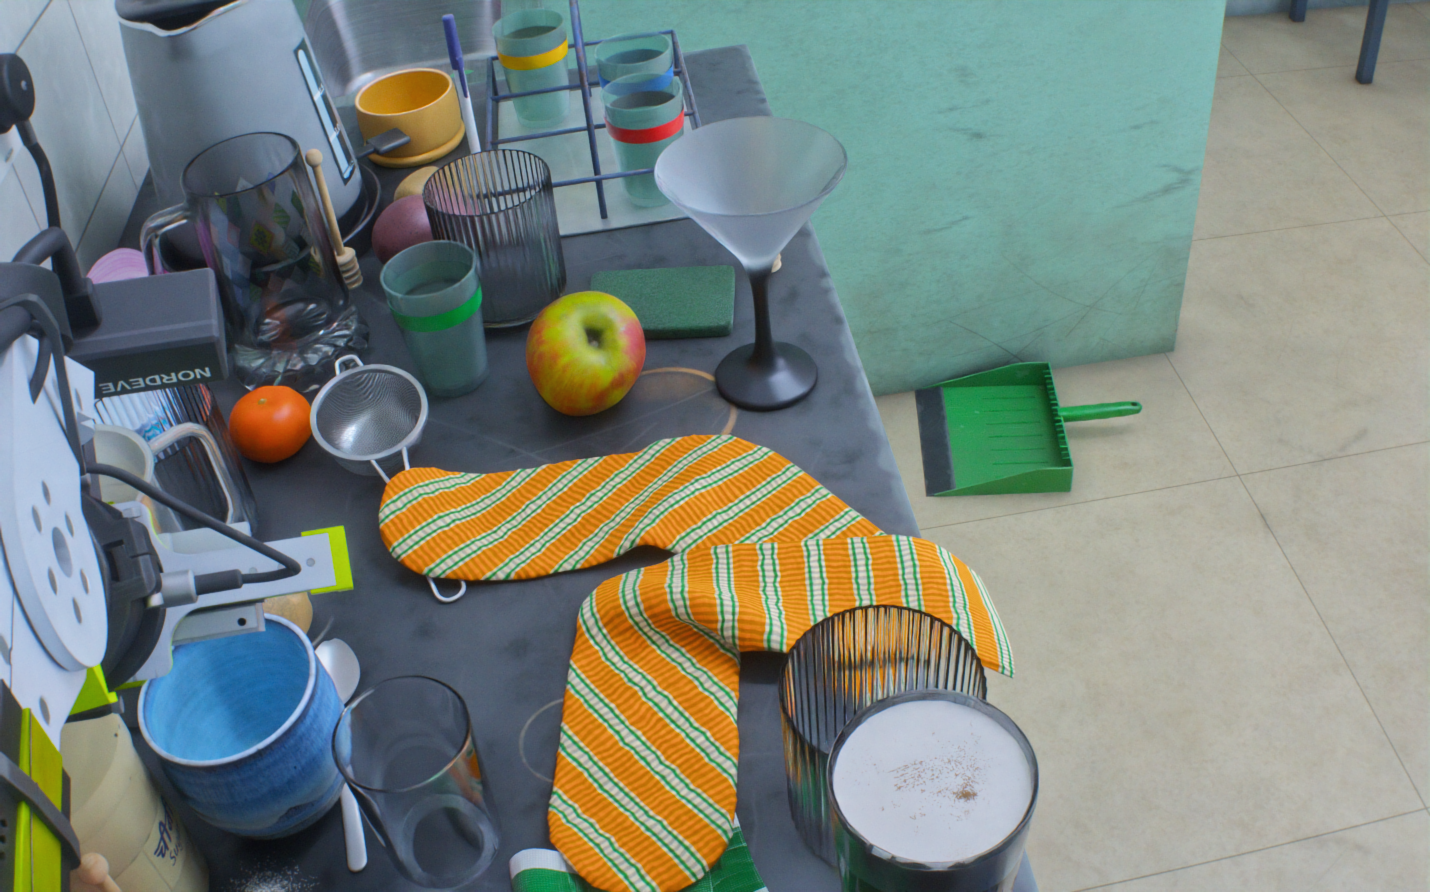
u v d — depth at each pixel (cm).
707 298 88.9
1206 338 217.4
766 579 69.8
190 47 83.3
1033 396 209.4
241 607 45.8
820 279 91.0
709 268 91.5
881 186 187.7
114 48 107.2
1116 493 192.7
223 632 44.8
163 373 42.3
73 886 51.0
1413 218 239.3
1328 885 142.9
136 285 42.0
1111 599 178.0
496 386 85.4
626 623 67.5
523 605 71.3
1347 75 282.8
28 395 29.4
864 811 43.7
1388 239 234.8
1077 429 203.6
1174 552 183.1
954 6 170.7
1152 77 181.2
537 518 75.4
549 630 69.8
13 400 28.2
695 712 64.4
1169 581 179.3
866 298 200.3
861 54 173.7
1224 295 225.7
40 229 88.9
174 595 39.8
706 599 66.3
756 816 60.4
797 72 174.3
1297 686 164.0
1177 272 204.8
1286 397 204.9
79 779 49.9
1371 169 253.0
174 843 55.9
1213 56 180.1
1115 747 160.4
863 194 188.2
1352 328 216.3
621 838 58.8
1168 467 195.7
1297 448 196.2
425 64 155.6
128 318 41.3
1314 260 231.4
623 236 97.1
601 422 81.9
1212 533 185.1
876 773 44.8
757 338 81.2
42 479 28.9
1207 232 240.2
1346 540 181.5
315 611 72.1
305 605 68.6
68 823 23.8
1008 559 185.1
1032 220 194.9
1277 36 298.8
